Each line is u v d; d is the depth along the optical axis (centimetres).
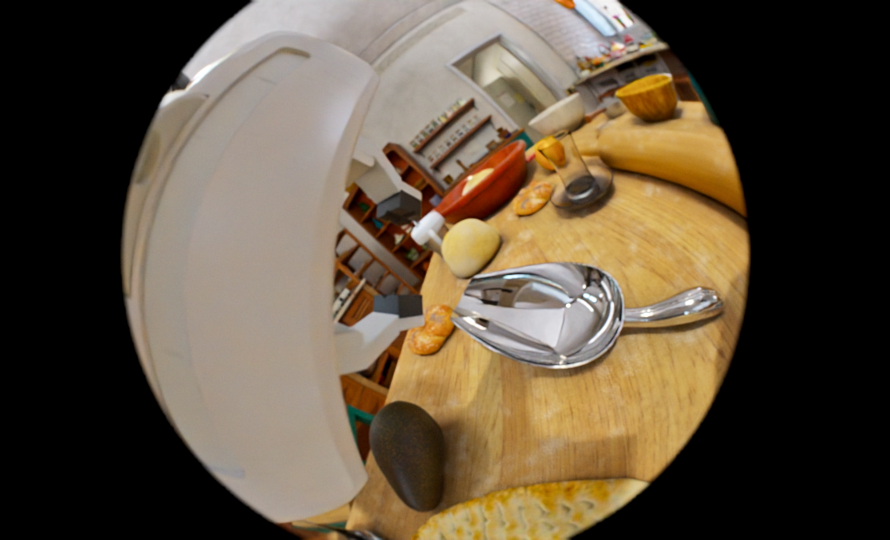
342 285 211.5
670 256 5.6
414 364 23.1
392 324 6.2
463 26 92.4
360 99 5.1
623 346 6.4
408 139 192.2
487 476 5.5
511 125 164.0
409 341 24.0
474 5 63.4
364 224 232.4
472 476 6.0
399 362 26.0
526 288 14.8
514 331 13.3
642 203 10.0
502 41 104.1
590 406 5.5
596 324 9.2
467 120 170.7
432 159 192.1
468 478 5.9
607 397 5.0
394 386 21.8
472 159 195.0
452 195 70.3
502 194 39.7
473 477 5.8
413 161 190.7
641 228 9.4
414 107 169.3
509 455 6.3
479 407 11.6
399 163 208.8
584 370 7.8
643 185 10.4
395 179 7.5
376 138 194.7
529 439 6.6
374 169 7.1
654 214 8.2
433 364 20.4
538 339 11.9
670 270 5.3
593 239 14.6
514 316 14.4
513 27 80.2
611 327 7.5
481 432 9.4
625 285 8.9
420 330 24.2
